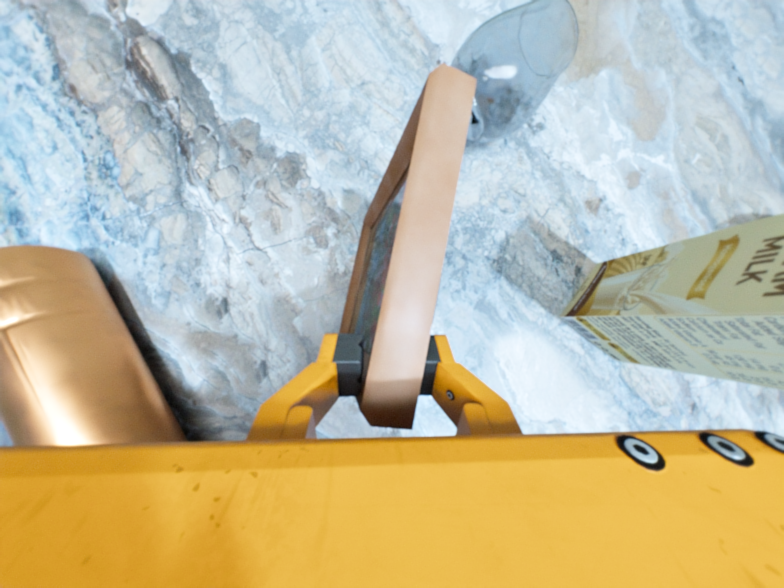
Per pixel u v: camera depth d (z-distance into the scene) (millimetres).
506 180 274
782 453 58
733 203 287
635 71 295
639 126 289
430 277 90
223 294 247
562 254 270
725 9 310
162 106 260
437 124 93
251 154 261
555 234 272
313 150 265
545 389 256
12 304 172
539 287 265
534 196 274
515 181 274
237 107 265
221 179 257
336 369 88
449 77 96
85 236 245
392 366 85
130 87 260
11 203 244
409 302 88
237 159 260
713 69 301
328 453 53
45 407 165
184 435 218
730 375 171
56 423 165
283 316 248
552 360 259
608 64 294
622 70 294
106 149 253
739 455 57
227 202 255
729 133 295
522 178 275
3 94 252
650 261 207
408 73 279
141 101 259
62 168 249
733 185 289
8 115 251
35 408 164
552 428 253
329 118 269
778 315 118
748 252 146
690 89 297
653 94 294
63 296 189
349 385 92
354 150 267
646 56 298
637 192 281
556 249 270
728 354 157
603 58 294
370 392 84
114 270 243
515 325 260
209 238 251
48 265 191
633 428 258
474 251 265
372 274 183
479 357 255
